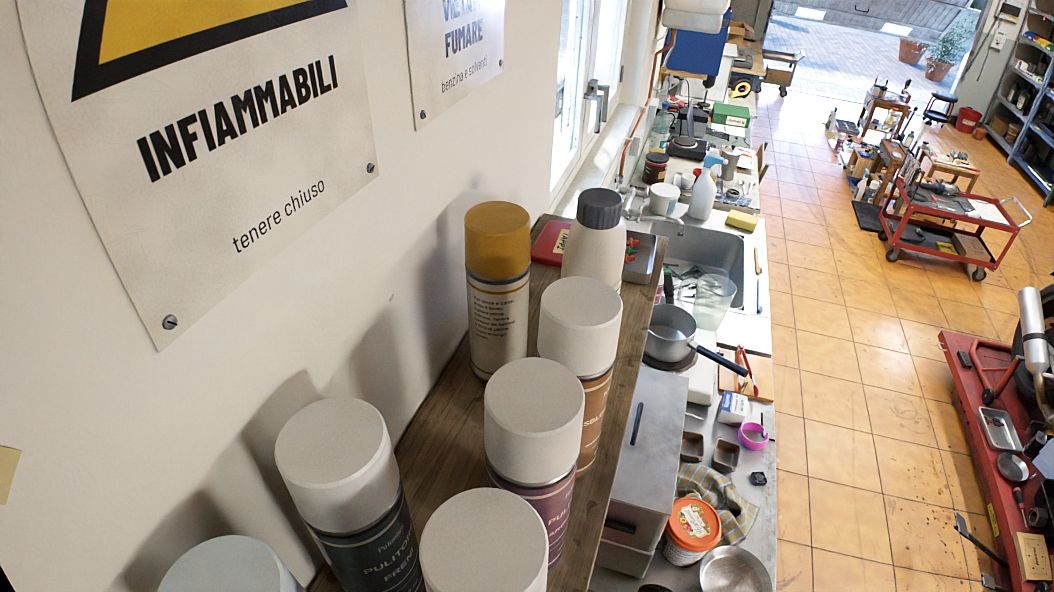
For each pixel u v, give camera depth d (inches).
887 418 96.46
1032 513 69.50
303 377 13.89
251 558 9.14
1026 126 197.90
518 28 23.55
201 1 8.27
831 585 71.30
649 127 110.94
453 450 20.45
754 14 247.05
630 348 25.38
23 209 6.34
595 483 19.57
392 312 18.03
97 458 8.22
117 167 7.60
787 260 138.44
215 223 9.84
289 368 13.22
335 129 12.77
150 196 8.31
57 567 7.47
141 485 9.26
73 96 6.62
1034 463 78.18
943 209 128.90
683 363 54.79
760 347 61.77
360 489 11.03
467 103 20.14
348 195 13.94
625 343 25.64
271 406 12.81
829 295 126.80
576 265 18.90
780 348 111.20
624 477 35.44
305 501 10.91
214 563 8.98
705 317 65.72
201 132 9.02
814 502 82.31
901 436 93.04
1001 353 100.46
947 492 83.28
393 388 19.42
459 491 19.07
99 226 7.51
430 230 19.49
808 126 222.33
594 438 18.36
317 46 11.41
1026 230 160.54
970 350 99.60
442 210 20.12
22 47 5.71
